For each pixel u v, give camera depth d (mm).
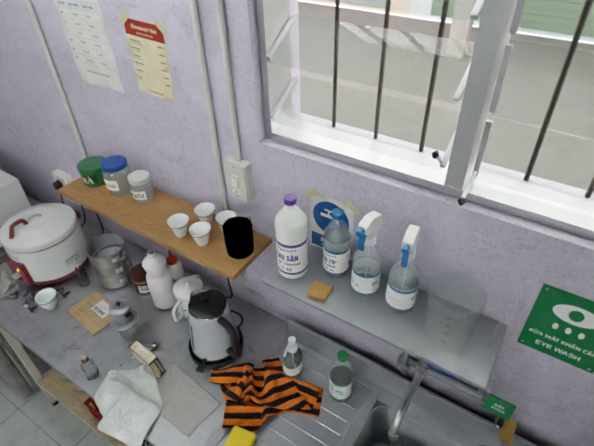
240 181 1267
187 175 1454
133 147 1539
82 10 1291
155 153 1486
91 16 1284
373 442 1461
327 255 1146
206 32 1084
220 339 1412
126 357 1505
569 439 1160
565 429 1149
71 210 1775
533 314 1005
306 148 1152
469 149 912
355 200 1116
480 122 884
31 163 2093
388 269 1184
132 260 1862
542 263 928
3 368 2091
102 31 1293
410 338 1041
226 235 1206
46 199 2235
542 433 1203
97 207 1450
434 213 1007
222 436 1295
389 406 1356
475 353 1006
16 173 2266
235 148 1228
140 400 1327
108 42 1305
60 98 1628
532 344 1053
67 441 2141
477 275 1036
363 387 1410
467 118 880
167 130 1382
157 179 1567
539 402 1147
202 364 1431
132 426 1312
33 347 1543
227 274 1213
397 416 1109
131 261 1766
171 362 1486
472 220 964
